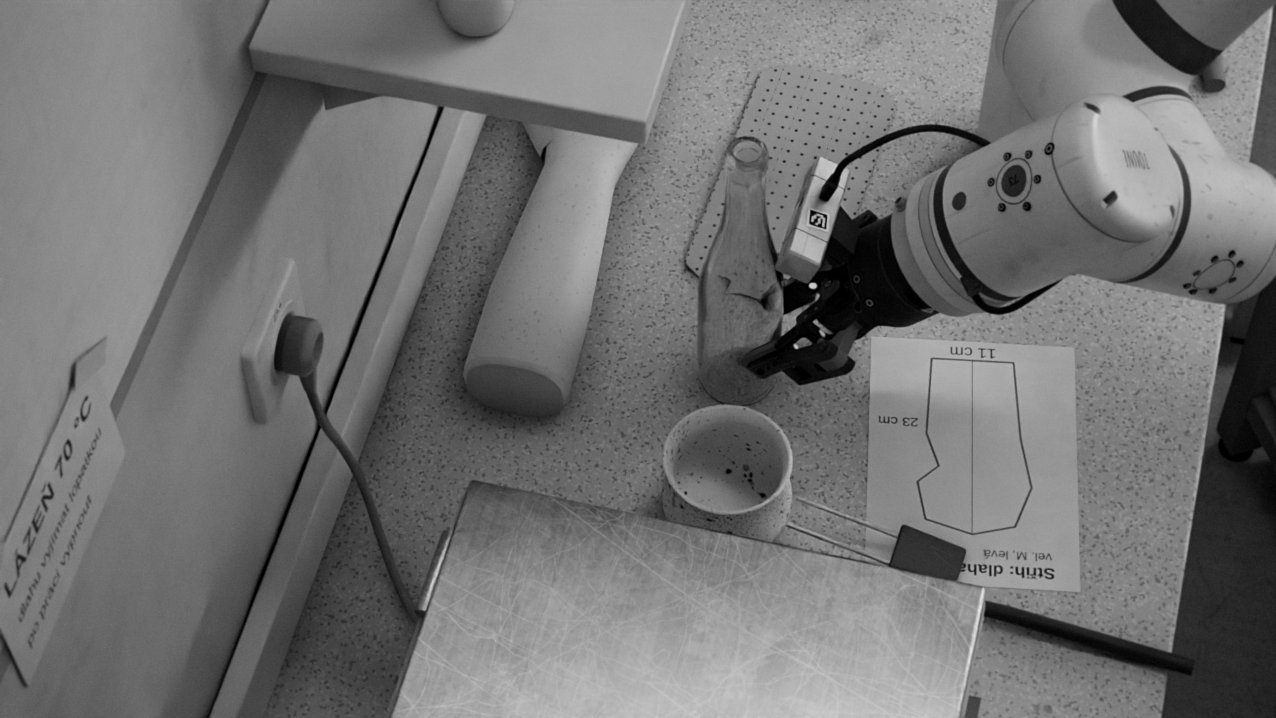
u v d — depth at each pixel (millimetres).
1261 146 3246
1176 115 1786
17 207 1260
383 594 1862
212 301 1584
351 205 1848
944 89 2123
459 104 1534
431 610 1653
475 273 2020
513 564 1672
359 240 1888
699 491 1899
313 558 1853
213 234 1560
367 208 1892
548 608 1654
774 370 1873
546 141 2055
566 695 1620
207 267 1562
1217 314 1997
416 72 1528
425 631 1645
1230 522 2942
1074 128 1656
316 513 1836
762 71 2130
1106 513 1898
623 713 1612
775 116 2103
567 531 1686
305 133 1703
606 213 2010
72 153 1315
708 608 1654
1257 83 2126
